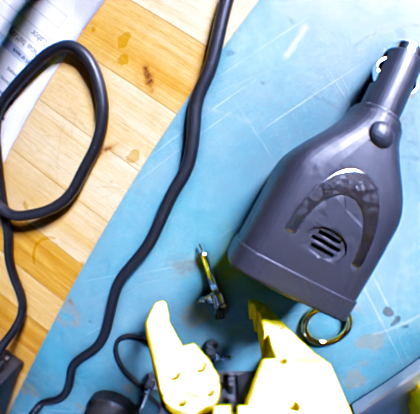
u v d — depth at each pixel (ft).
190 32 0.472
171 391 0.274
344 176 0.372
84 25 0.484
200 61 0.485
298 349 0.390
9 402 0.843
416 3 0.402
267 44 0.457
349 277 0.386
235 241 0.445
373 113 0.376
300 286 0.385
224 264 0.577
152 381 0.647
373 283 0.552
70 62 0.508
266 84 0.477
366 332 0.585
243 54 0.467
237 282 0.584
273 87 0.477
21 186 0.593
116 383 0.714
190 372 0.301
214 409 0.242
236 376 0.330
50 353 0.717
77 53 0.479
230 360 0.643
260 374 0.299
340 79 0.459
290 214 0.380
